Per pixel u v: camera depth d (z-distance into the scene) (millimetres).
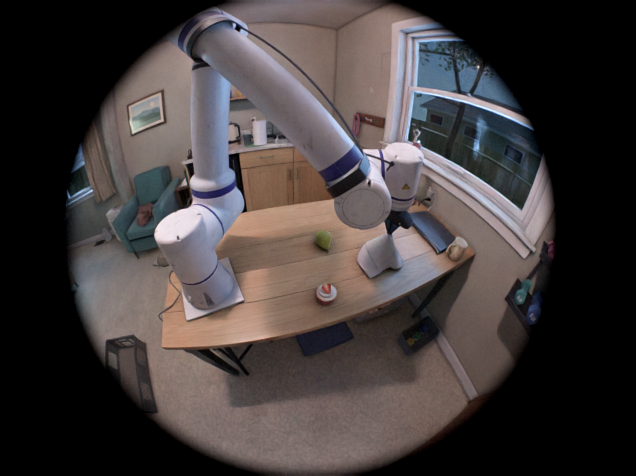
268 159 1689
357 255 779
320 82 1787
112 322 913
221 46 172
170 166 1817
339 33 1309
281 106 244
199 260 458
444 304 1045
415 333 1100
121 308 1064
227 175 532
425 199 1079
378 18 750
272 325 532
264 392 850
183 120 1555
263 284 652
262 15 898
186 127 1624
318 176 1978
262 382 905
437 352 1000
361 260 723
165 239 377
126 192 1561
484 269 727
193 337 458
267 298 608
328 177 317
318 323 544
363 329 1232
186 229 410
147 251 1703
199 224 438
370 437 585
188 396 705
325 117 263
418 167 374
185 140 1714
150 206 1588
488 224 684
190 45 154
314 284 663
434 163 1051
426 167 1046
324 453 517
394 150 390
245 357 1031
